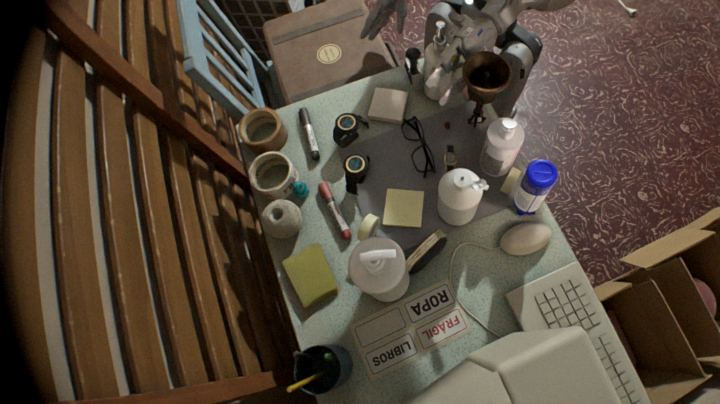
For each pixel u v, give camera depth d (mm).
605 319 703
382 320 712
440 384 533
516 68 995
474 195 668
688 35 1930
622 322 1363
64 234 414
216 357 639
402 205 775
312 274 717
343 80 1043
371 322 710
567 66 1828
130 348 458
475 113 796
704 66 1862
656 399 1023
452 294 730
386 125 852
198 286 678
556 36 1889
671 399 970
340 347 671
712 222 1333
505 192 771
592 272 1497
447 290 733
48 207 425
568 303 709
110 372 403
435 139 838
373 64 1065
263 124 847
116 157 575
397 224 762
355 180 750
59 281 390
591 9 1962
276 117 799
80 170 481
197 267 699
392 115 843
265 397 842
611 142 1694
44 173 434
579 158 1663
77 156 483
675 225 1570
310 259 728
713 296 1239
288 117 854
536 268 753
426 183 803
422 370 686
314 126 848
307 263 724
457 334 706
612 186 1622
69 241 418
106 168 544
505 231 776
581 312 703
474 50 714
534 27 1905
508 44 991
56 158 442
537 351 365
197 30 790
